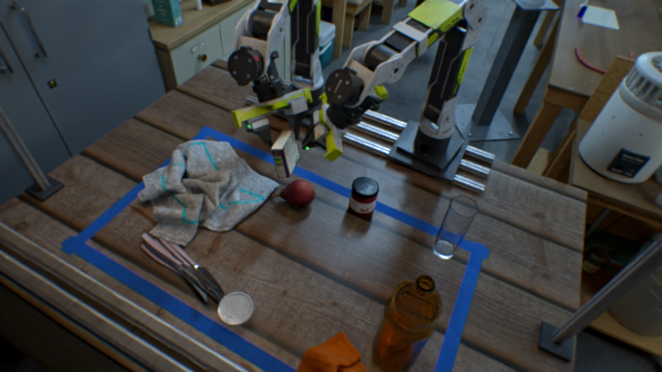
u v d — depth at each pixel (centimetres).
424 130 107.6
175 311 79.7
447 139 108.2
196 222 90.8
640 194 129.9
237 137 116.6
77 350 23.7
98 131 144.5
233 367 19.3
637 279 61.3
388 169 112.0
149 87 158.6
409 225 99.0
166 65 162.8
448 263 92.2
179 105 124.8
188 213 90.0
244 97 130.1
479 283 89.2
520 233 99.8
